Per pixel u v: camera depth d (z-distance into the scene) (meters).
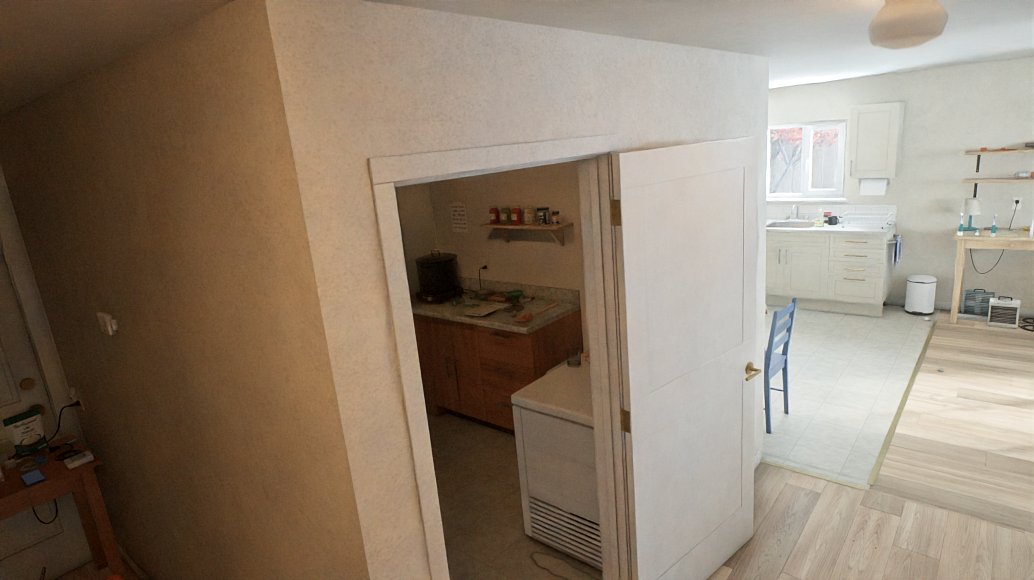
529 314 3.909
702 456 2.576
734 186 2.444
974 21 2.441
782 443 3.850
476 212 4.650
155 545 2.739
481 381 4.232
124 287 2.046
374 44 1.248
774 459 3.678
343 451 1.302
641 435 2.254
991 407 4.057
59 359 3.092
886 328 5.674
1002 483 3.252
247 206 1.306
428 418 4.670
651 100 2.191
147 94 1.505
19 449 2.889
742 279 2.590
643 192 2.065
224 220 1.399
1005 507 3.061
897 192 6.062
